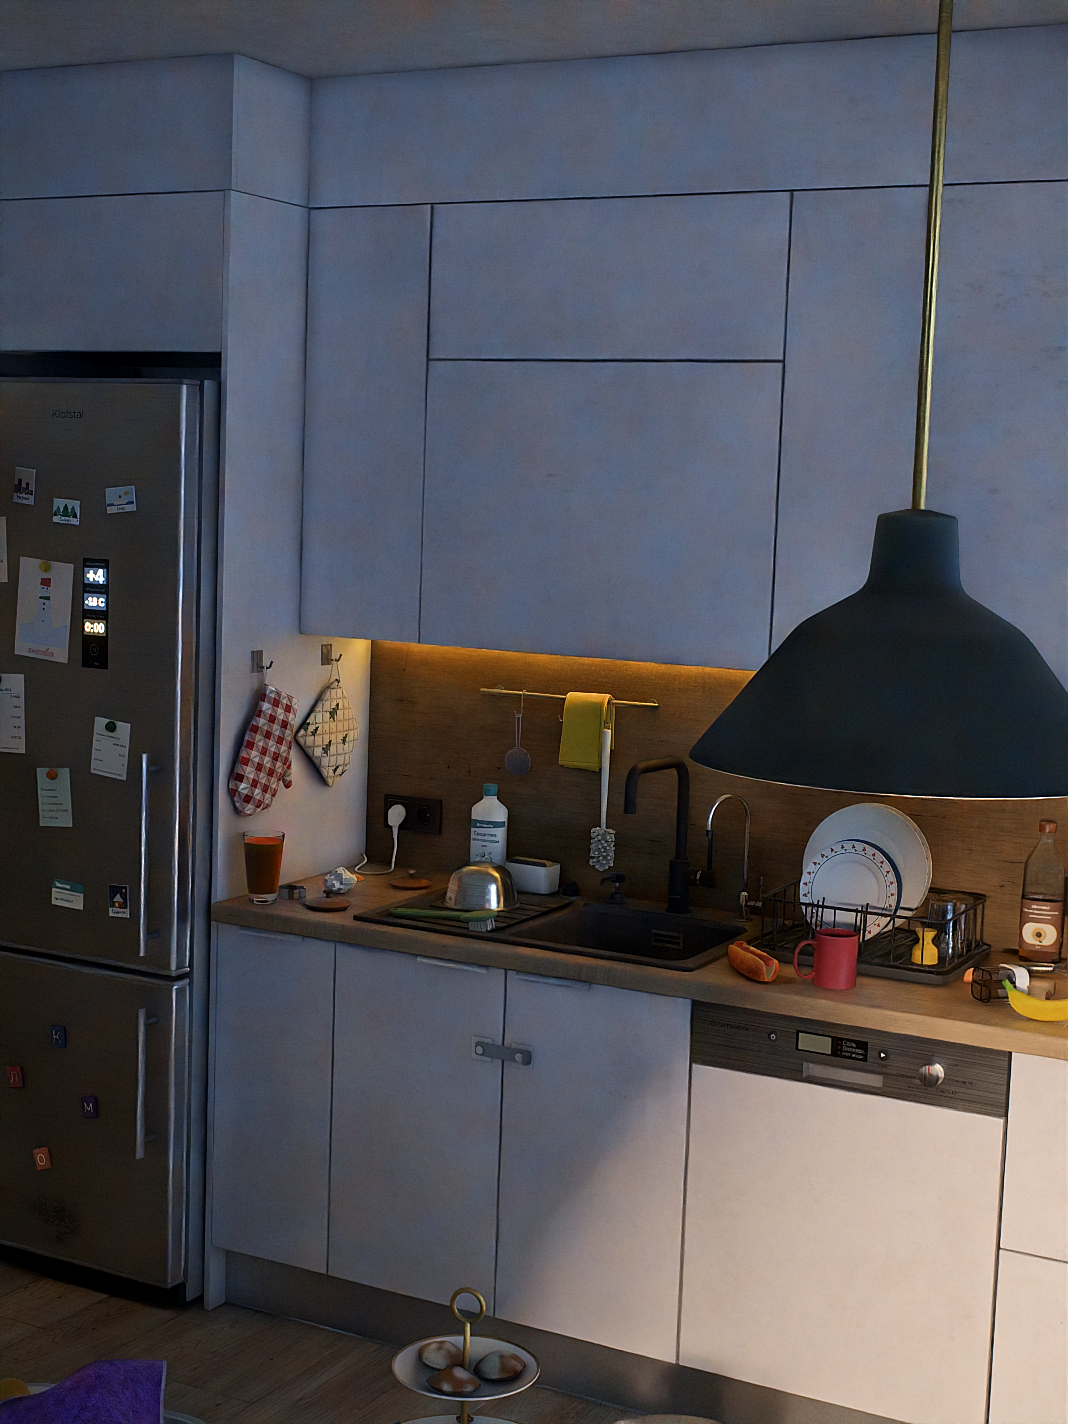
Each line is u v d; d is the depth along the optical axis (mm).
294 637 4501
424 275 4290
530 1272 4036
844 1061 3686
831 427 3895
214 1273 4434
